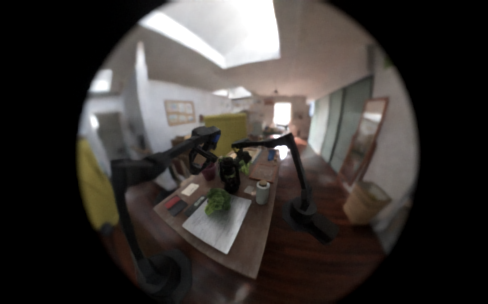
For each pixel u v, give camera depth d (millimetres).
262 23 1316
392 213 503
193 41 1102
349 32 558
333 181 1688
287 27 806
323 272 489
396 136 557
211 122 1683
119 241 547
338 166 1865
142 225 847
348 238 691
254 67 2128
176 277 166
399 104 465
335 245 676
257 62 1855
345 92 1547
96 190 559
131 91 969
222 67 2021
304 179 370
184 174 1790
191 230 336
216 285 480
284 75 2532
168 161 202
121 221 103
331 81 1936
